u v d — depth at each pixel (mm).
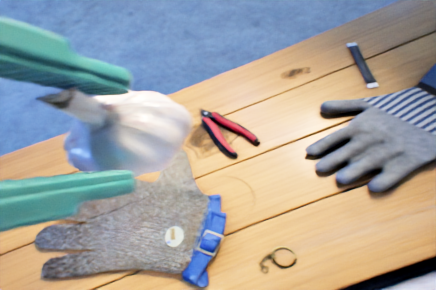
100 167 129
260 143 413
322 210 347
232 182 390
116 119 127
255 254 337
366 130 371
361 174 341
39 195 85
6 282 387
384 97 385
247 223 357
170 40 1995
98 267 370
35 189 85
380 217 331
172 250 360
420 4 483
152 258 361
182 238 351
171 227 361
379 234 323
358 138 366
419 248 309
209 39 1915
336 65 457
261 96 458
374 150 356
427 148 341
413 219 324
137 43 2053
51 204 87
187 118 142
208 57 1830
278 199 365
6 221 78
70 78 97
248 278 327
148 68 1897
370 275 306
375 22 485
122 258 359
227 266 337
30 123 1848
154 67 1890
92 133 127
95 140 126
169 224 365
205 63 1808
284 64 482
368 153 355
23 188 82
